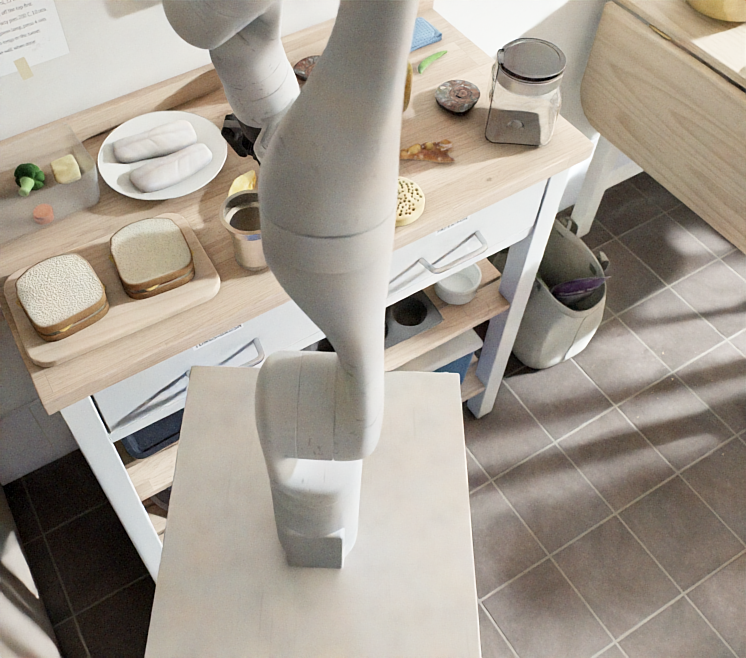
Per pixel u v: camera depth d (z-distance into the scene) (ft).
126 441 4.544
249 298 3.544
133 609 5.543
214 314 3.497
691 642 5.295
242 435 3.230
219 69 2.494
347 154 1.524
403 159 4.048
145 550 4.900
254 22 2.415
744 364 6.569
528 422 6.314
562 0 5.503
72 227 3.839
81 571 5.715
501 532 5.786
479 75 4.433
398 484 3.081
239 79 2.495
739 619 5.372
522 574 5.603
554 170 4.040
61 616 5.530
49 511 5.997
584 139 4.093
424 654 2.708
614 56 5.783
